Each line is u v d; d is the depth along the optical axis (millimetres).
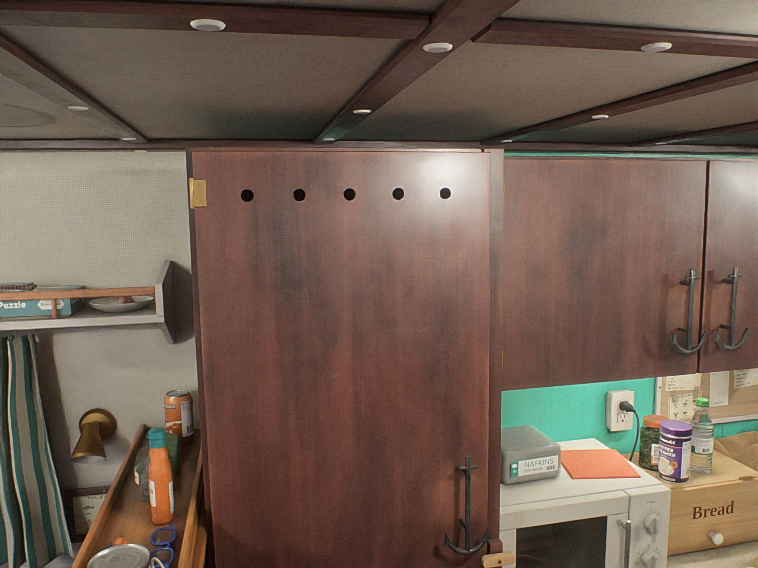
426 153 1086
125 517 1095
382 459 1137
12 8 453
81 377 1472
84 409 1482
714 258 1416
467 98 940
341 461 1120
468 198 1113
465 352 1147
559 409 1762
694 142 1645
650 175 1354
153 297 1486
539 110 1067
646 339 1402
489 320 1172
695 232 1397
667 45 582
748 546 1610
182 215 1478
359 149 1080
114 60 662
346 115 1018
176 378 1520
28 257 1415
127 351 1488
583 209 1329
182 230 1482
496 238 1155
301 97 911
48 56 637
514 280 1314
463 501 1184
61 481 1490
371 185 1072
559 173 1307
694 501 1569
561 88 867
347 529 1139
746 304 1451
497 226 1152
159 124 1163
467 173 1107
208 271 1030
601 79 806
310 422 1099
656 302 1396
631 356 1399
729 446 1896
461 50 649
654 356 1412
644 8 512
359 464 1129
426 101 963
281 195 1041
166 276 1381
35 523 1379
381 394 1122
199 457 1302
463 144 1545
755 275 1447
